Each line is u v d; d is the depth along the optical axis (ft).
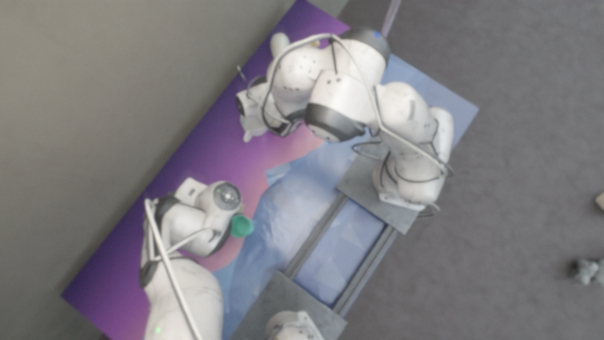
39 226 2.950
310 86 1.960
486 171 6.277
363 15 6.874
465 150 6.352
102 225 3.818
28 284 3.285
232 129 3.956
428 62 6.678
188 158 3.898
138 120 3.282
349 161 3.876
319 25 4.188
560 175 6.252
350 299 3.480
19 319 3.491
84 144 2.845
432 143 2.005
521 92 6.550
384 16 6.866
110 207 3.745
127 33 2.561
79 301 3.625
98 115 2.792
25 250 2.973
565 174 6.255
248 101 3.031
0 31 1.821
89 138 2.855
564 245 6.026
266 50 4.133
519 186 6.222
